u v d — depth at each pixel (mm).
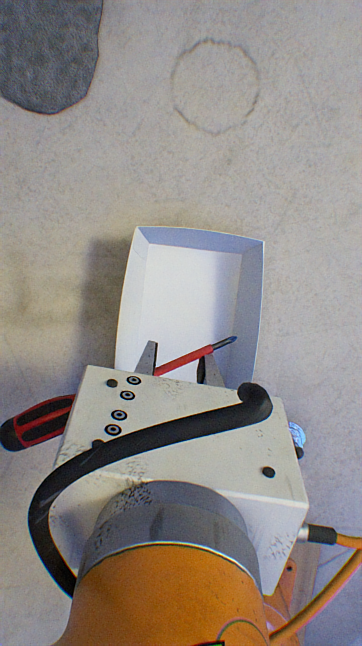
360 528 542
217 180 503
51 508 246
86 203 503
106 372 303
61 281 510
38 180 500
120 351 479
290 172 504
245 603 194
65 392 521
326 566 545
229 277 512
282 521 247
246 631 184
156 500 226
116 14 486
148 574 191
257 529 249
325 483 536
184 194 504
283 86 496
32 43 479
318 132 501
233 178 503
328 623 551
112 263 509
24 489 530
